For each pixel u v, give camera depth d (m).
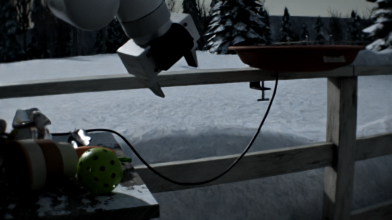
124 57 0.643
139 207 0.606
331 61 1.049
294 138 1.988
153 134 1.824
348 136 1.542
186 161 1.392
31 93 1.140
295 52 1.048
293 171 1.510
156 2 0.600
